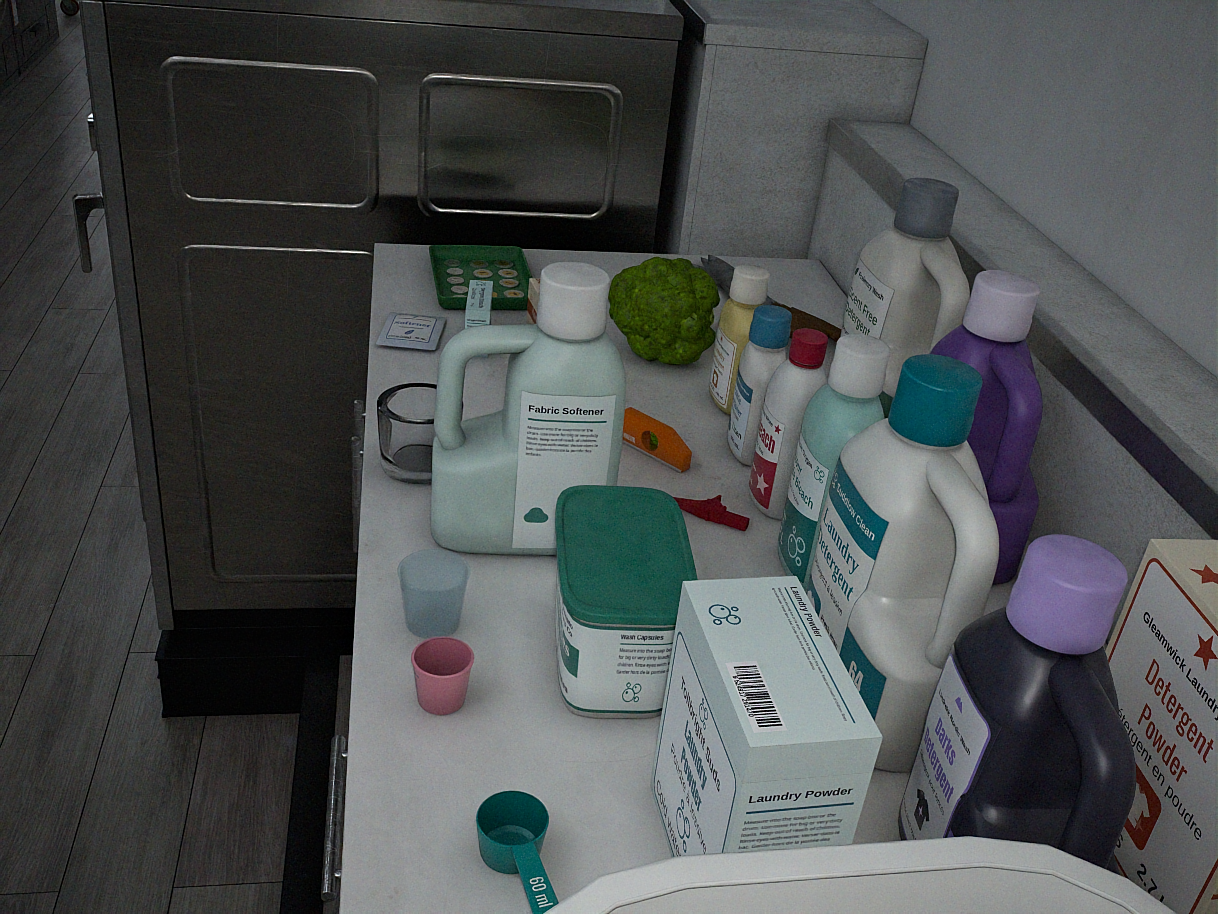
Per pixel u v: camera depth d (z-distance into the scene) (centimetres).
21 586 262.6
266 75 178.0
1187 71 124.7
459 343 109.1
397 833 87.6
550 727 98.4
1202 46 122.4
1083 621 74.7
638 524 103.6
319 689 222.7
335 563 225.6
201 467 210.4
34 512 285.9
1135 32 133.6
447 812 89.7
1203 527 101.2
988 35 167.0
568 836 88.9
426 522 121.4
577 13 179.7
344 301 198.5
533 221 195.9
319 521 220.2
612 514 104.6
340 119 182.9
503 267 178.3
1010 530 117.6
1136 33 133.4
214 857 207.0
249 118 180.9
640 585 96.3
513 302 165.6
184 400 203.6
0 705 232.1
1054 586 74.3
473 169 190.0
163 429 205.9
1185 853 82.8
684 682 83.9
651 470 134.2
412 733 96.3
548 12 179.0
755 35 181.4
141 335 196.5
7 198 450.7
